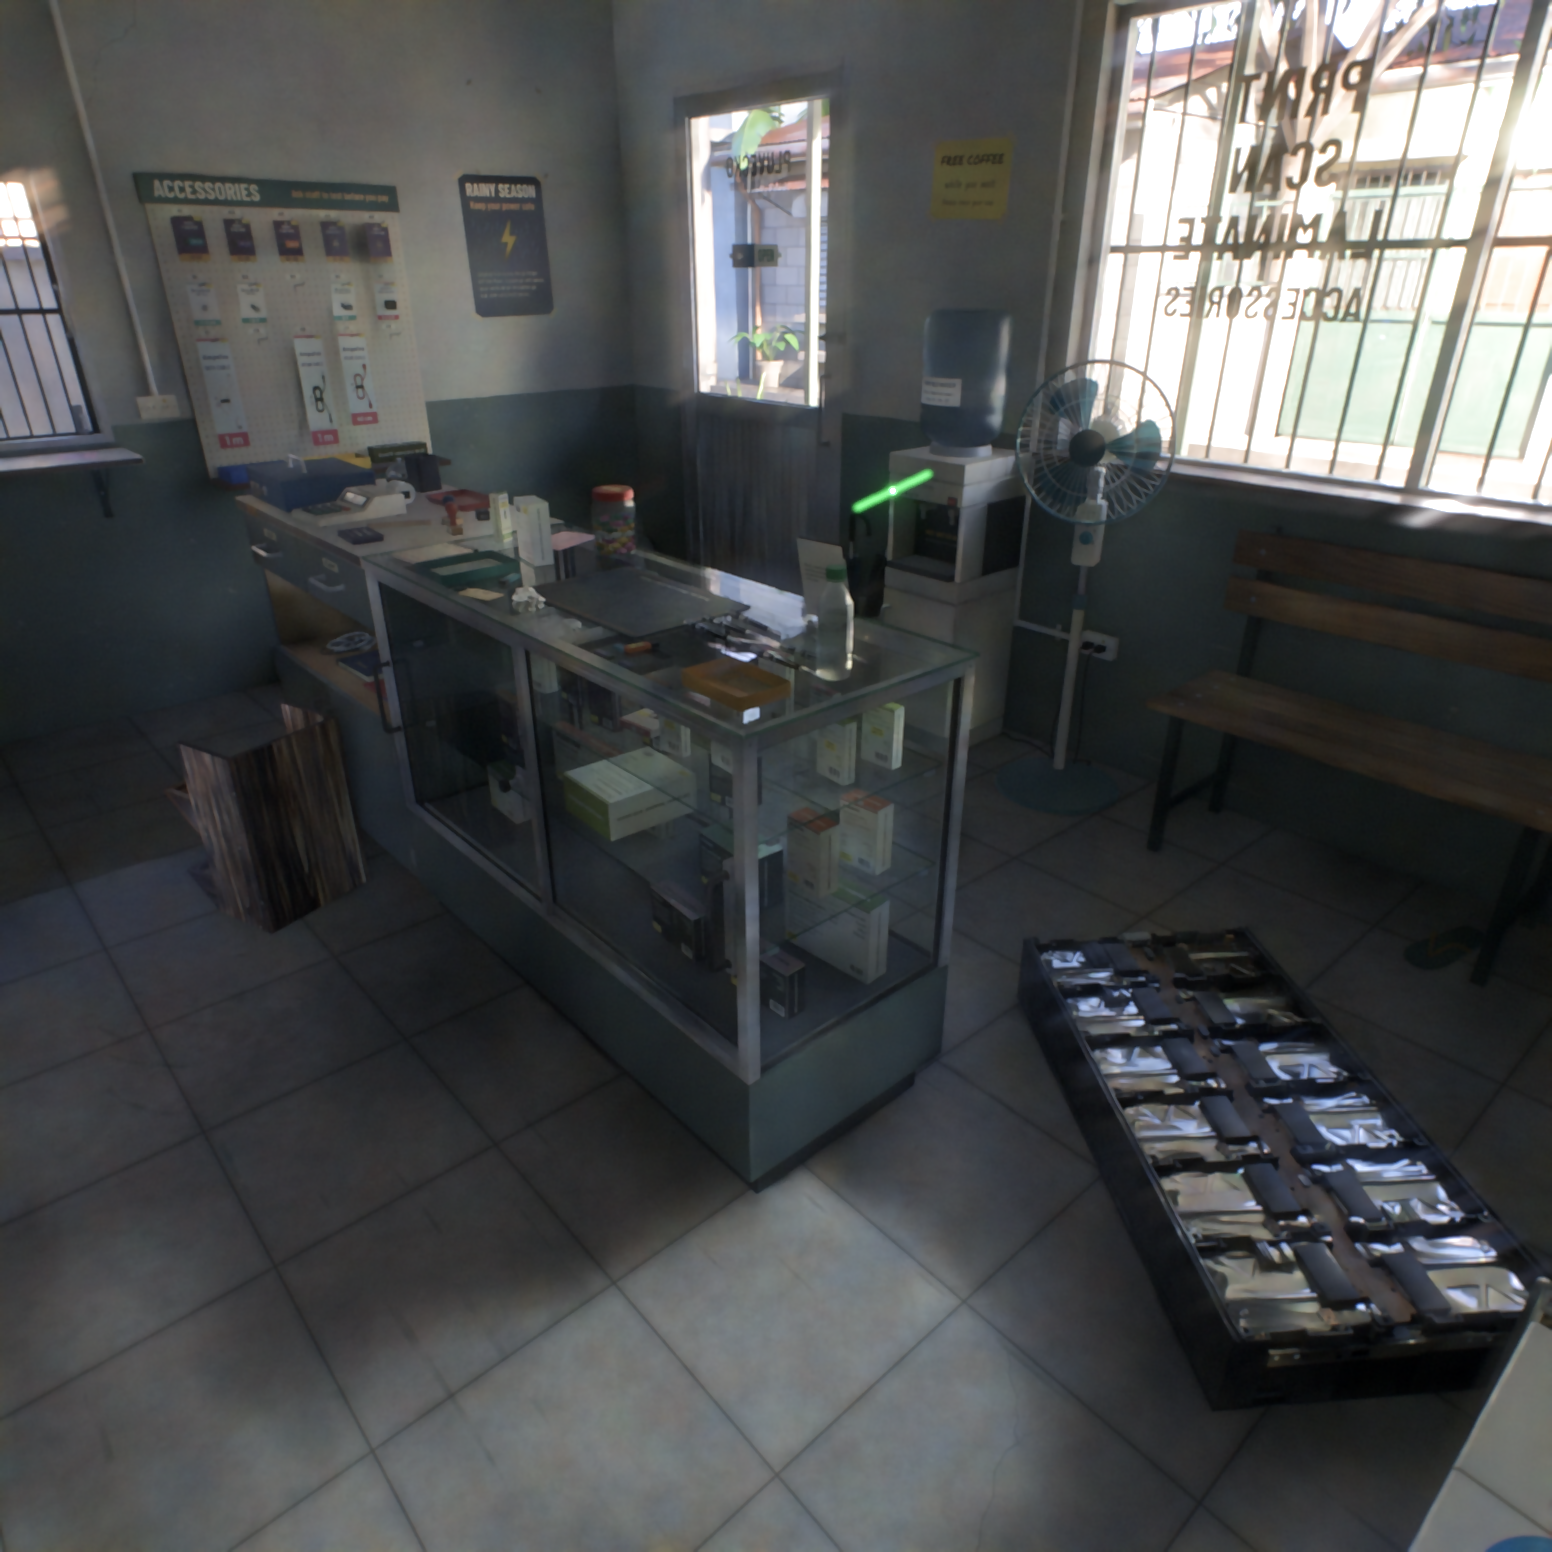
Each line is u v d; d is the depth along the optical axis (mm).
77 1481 1439
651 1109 2059
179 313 3549
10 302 4477
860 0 3327
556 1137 1994
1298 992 2134
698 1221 1818
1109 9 2781
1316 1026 2051
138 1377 1571
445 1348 1608
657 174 4270
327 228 3730
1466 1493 639
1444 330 2478
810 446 4091
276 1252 1766
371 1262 1747
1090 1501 1410
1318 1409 1524
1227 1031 2044
